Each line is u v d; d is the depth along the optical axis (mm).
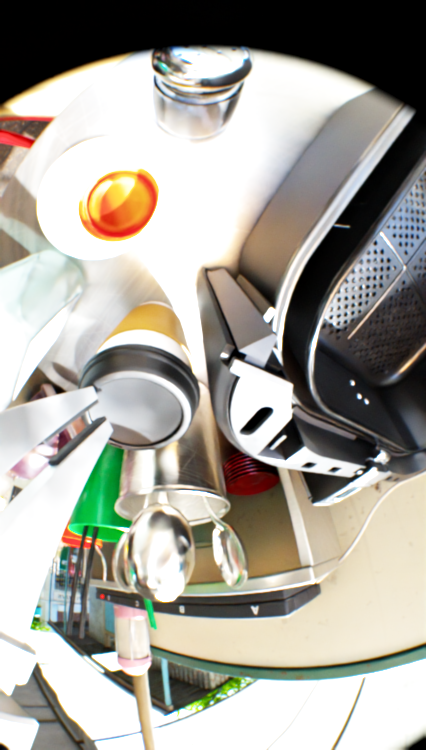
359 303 160
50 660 1337
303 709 698
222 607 205
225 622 327
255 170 81
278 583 162
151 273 140
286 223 70
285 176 83
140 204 87
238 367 58
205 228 117
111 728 486
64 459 63
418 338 169
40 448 190
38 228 91
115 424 110
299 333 84
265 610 173
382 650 139
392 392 211
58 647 1831
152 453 158
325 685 978
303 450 95
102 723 519
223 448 333
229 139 62
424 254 96
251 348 59
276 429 81
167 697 946
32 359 111
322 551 188
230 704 1006
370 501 273
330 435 122
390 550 217
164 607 255
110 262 128
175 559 99
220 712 873
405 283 123
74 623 3262
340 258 53
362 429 119
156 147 64
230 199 100
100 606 2940
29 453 184
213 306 78
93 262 125
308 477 177
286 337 107
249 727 605
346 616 209
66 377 204
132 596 307
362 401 153
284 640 244
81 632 118
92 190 72
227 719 750
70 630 119
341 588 239
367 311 152
